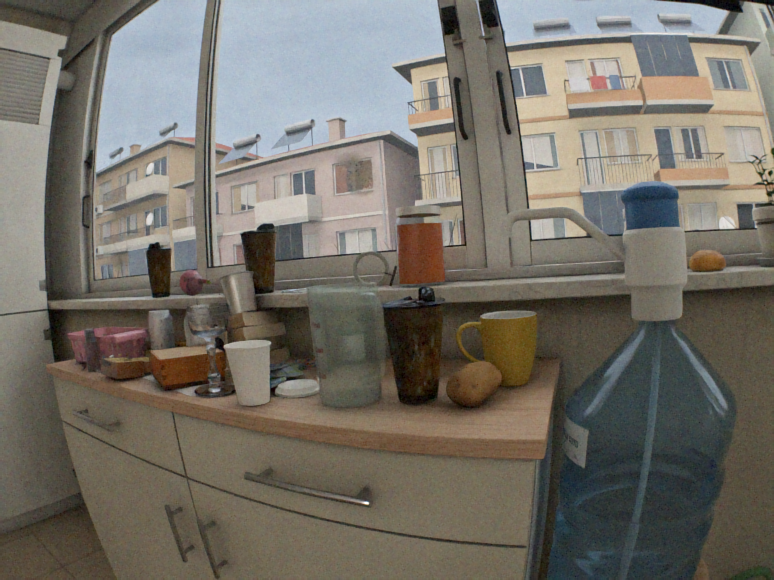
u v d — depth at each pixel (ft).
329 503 1.822
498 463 1.509
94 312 4.695
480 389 1.822
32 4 4.602
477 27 2.910
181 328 3.952
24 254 4.398
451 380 1.880
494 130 2.932
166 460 2.300
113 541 2.877
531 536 1.545
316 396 2.203
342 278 3.469
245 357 2.015
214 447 2.095
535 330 2.094
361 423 1.767
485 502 1.533
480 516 1.543
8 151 4.033
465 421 1.694
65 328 5.141
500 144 2.991
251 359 2.025
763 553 1.872
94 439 2.716
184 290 3.717
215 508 2.153
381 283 3.072
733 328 2.126
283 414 1.920
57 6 5.046
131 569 2.822
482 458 1.533
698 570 1.519
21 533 3.532
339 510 1.803
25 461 3.979
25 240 4.412
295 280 3.727
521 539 1.476
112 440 2.578
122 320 4.405
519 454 1.444
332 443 1.752
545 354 2.658
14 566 2.789
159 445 2.313
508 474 1.495
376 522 1.731
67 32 5.719
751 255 2.223
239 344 2.205
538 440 1.417
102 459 2.697
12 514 3.502
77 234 5.230
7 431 3.820
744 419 2.076
